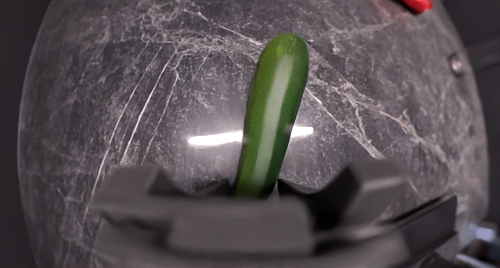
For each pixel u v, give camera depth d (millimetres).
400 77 186
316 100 178
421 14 206
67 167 164
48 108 169
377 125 178
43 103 170
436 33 203
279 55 126
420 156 177
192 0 186
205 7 186
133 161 168
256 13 186
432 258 111
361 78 183
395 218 168
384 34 192
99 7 185
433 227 132
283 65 125
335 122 176
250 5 187
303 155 173
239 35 182
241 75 178
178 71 177
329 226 51
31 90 171
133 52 178
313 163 172
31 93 170
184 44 180
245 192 134
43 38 180
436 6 215
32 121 167
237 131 173
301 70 129
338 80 181
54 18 184
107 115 171
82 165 165
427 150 178
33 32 168
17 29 136
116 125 170
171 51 179
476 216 171
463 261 529
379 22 194
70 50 178
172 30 182
